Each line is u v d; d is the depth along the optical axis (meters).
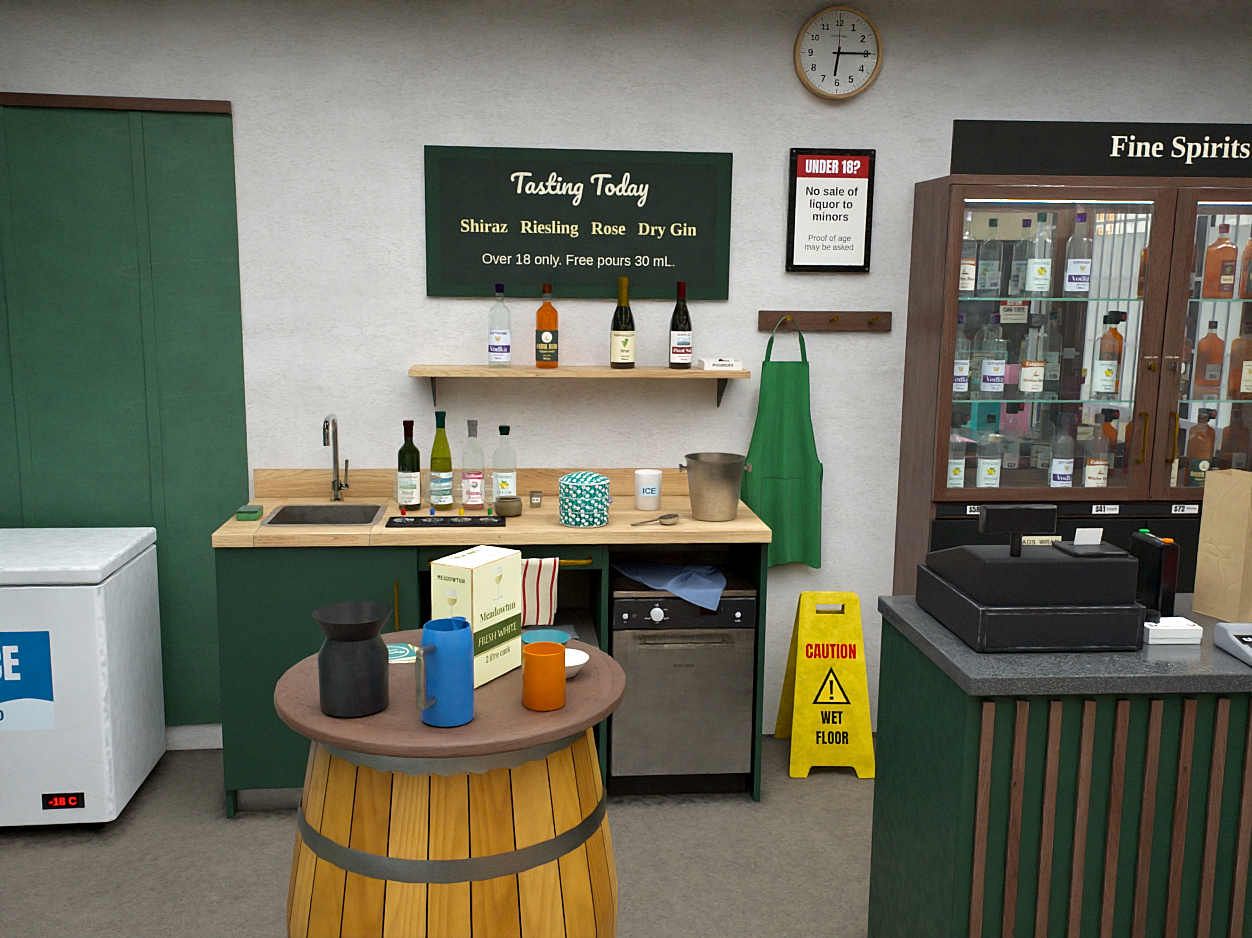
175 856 3.458
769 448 4.158
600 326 4.102
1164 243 3.866
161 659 4.019
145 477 4.033
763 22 3.982
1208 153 3.839
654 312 4.111
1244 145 3.846
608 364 4.127
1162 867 2.475
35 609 3.431
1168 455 3.990
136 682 3.757
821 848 3.545
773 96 4.026
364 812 2.056
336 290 3.999
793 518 4.205
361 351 4.041
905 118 4.080
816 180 4.062
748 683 3.764
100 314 3.932
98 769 3.527
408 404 4.086
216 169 3.889
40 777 3.515
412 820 2.030
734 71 4.000
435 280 4.006
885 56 4.038
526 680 2.102
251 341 4.002
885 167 4.101
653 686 3.736
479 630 2.191
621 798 3.859
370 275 4.001
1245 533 2.695
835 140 4.070
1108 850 2.444
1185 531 4.042
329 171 3.933
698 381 4.166
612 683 2.250
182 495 4.055
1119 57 4.113
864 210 4.095
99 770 3.528
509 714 2.083
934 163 4.115
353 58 3.882
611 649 3.759
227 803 3.683
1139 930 2.481
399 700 2.142
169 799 3.825
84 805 3.540
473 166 3.955
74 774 3.523
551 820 2.111
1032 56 4.085
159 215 3.896
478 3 3.889
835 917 3.168
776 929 3.106
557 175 3.985
